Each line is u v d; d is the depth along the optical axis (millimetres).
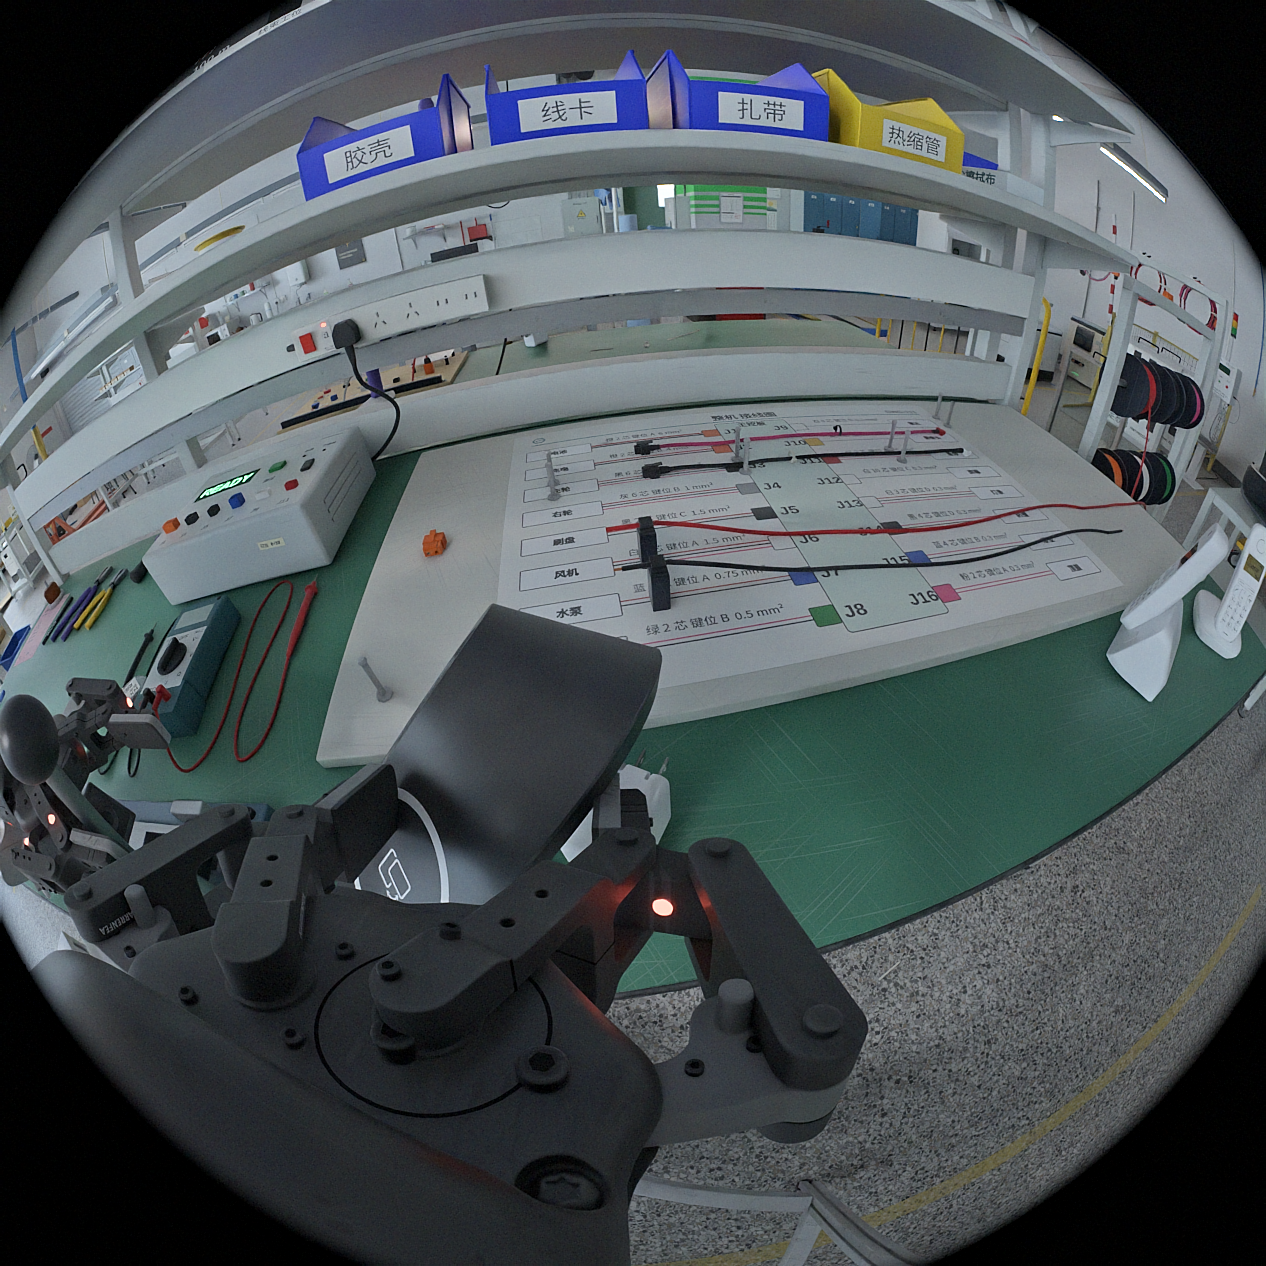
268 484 548
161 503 672
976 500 555
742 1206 402
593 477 624
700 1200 421
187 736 377
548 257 574
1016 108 420
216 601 468
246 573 529
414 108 3654
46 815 103
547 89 281
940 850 282
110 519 646
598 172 495
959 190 365
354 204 323
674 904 90
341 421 687
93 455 534
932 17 196
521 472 651
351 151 280
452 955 51
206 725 388
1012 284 637
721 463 618
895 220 5168
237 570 522
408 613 465
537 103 291
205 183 463
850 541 502
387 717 376
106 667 456
